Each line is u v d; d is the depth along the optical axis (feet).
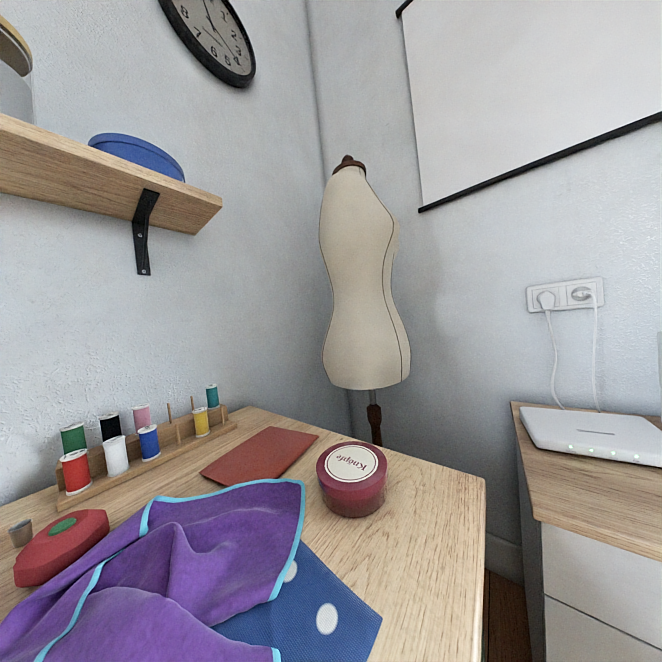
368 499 0.751
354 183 1.644
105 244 1.376
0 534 0.806
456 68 2.168
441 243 2.466
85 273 1.296
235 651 0.423
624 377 1.692
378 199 1.754
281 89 2.790
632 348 1.653
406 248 2.727
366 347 1.636
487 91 2.032
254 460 1.117
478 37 2.027
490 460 2.347
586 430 1.353
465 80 2.132
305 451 1.196
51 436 1.146
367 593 0.534
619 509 0.924
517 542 2.246
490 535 2.383
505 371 2.195
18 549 0.736
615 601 0.861
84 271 1.293
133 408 1.271
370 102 2.843
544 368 2.002
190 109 1.853
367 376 1.640
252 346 2.202
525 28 1.814
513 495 2.238
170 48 1.743
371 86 2.812
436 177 2.393
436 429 2.693
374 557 0.617
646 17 1.415
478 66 2.053
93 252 1.329
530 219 1.967
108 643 0.406
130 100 1.515
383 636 0.453
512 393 2.174
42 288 1.157
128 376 1.427
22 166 0.929
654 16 1.393
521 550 2.199
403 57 2.523
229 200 2.104
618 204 1.629
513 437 2.199
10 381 1.052
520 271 2.049
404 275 2.776
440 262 2.492
